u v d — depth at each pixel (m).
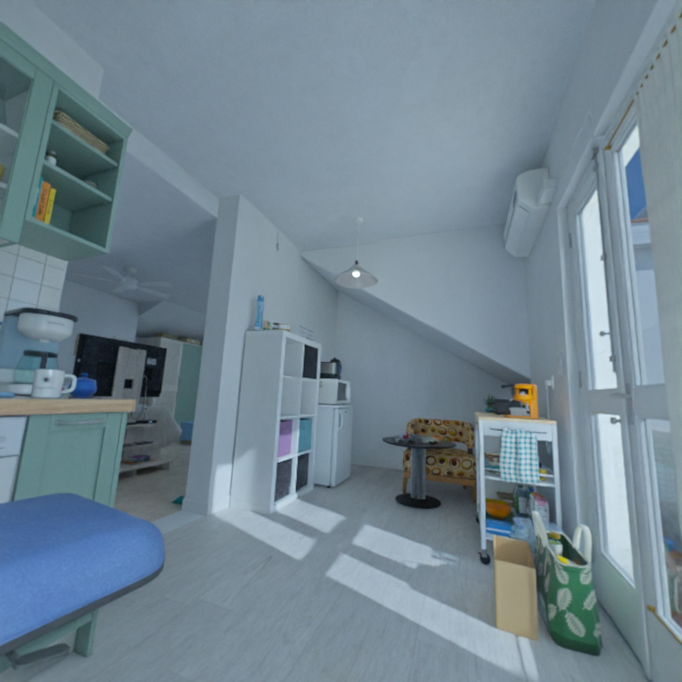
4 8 1.389
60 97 1.333
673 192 0.943
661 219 0.996
